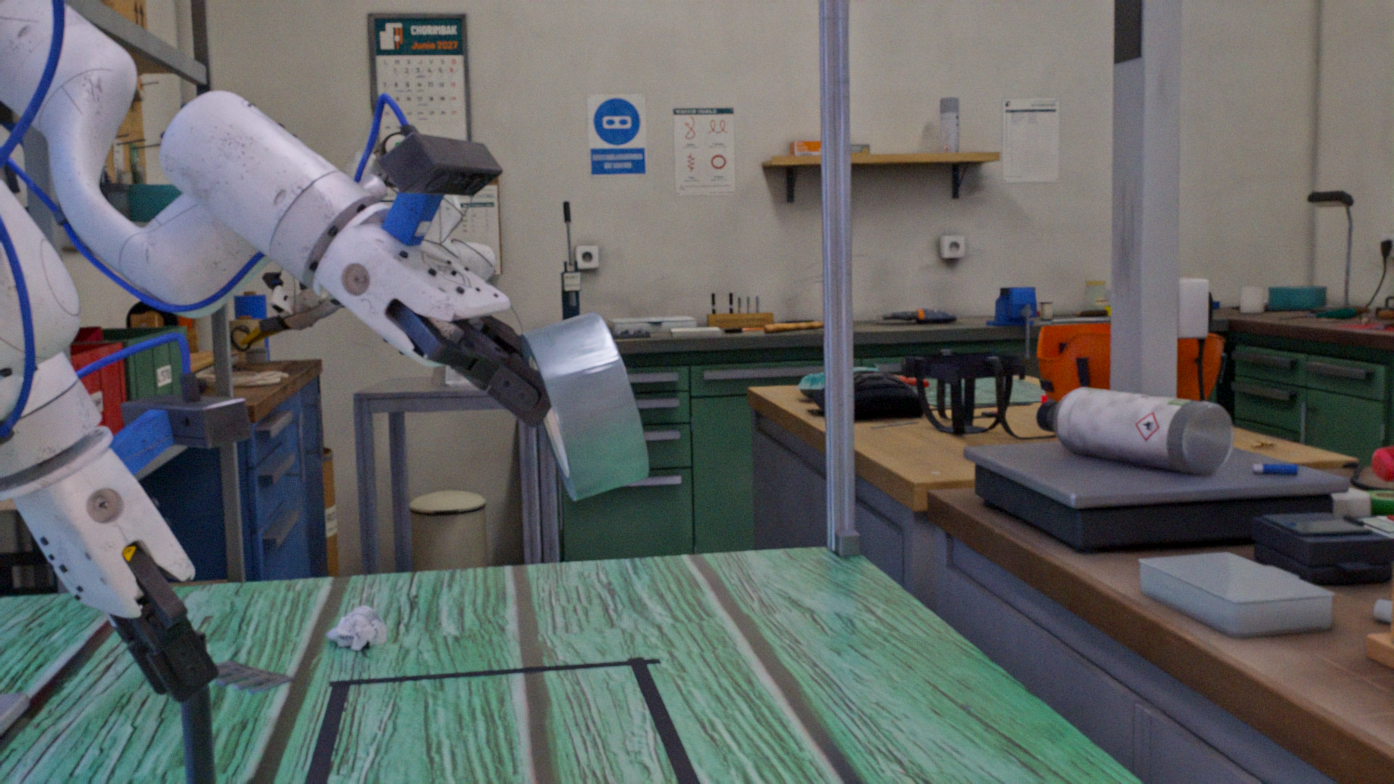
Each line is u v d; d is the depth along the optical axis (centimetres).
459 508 440.2
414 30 451.7
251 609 151.3
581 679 124.3
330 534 430.2
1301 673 99.9
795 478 253.1
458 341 87.3
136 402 90.7
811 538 242.0
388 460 466.2
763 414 280.3
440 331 87.0
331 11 448.0
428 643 136.7
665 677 124.2
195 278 93.4
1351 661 102.4
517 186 462.6
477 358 85.8
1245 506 138.6
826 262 169.4
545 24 458.3
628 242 470.1
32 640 141.4
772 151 473.9
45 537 82.7
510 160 461.4
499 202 459.4
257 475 295.3
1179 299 175.3
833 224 167.1
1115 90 178.7
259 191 87.9
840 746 106.4
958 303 489.4
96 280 340.4
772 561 167.2
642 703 117.4
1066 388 194.0
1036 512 146.5
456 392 359.7
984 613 155.7
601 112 463.9
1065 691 133.8
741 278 477.1
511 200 462.9
